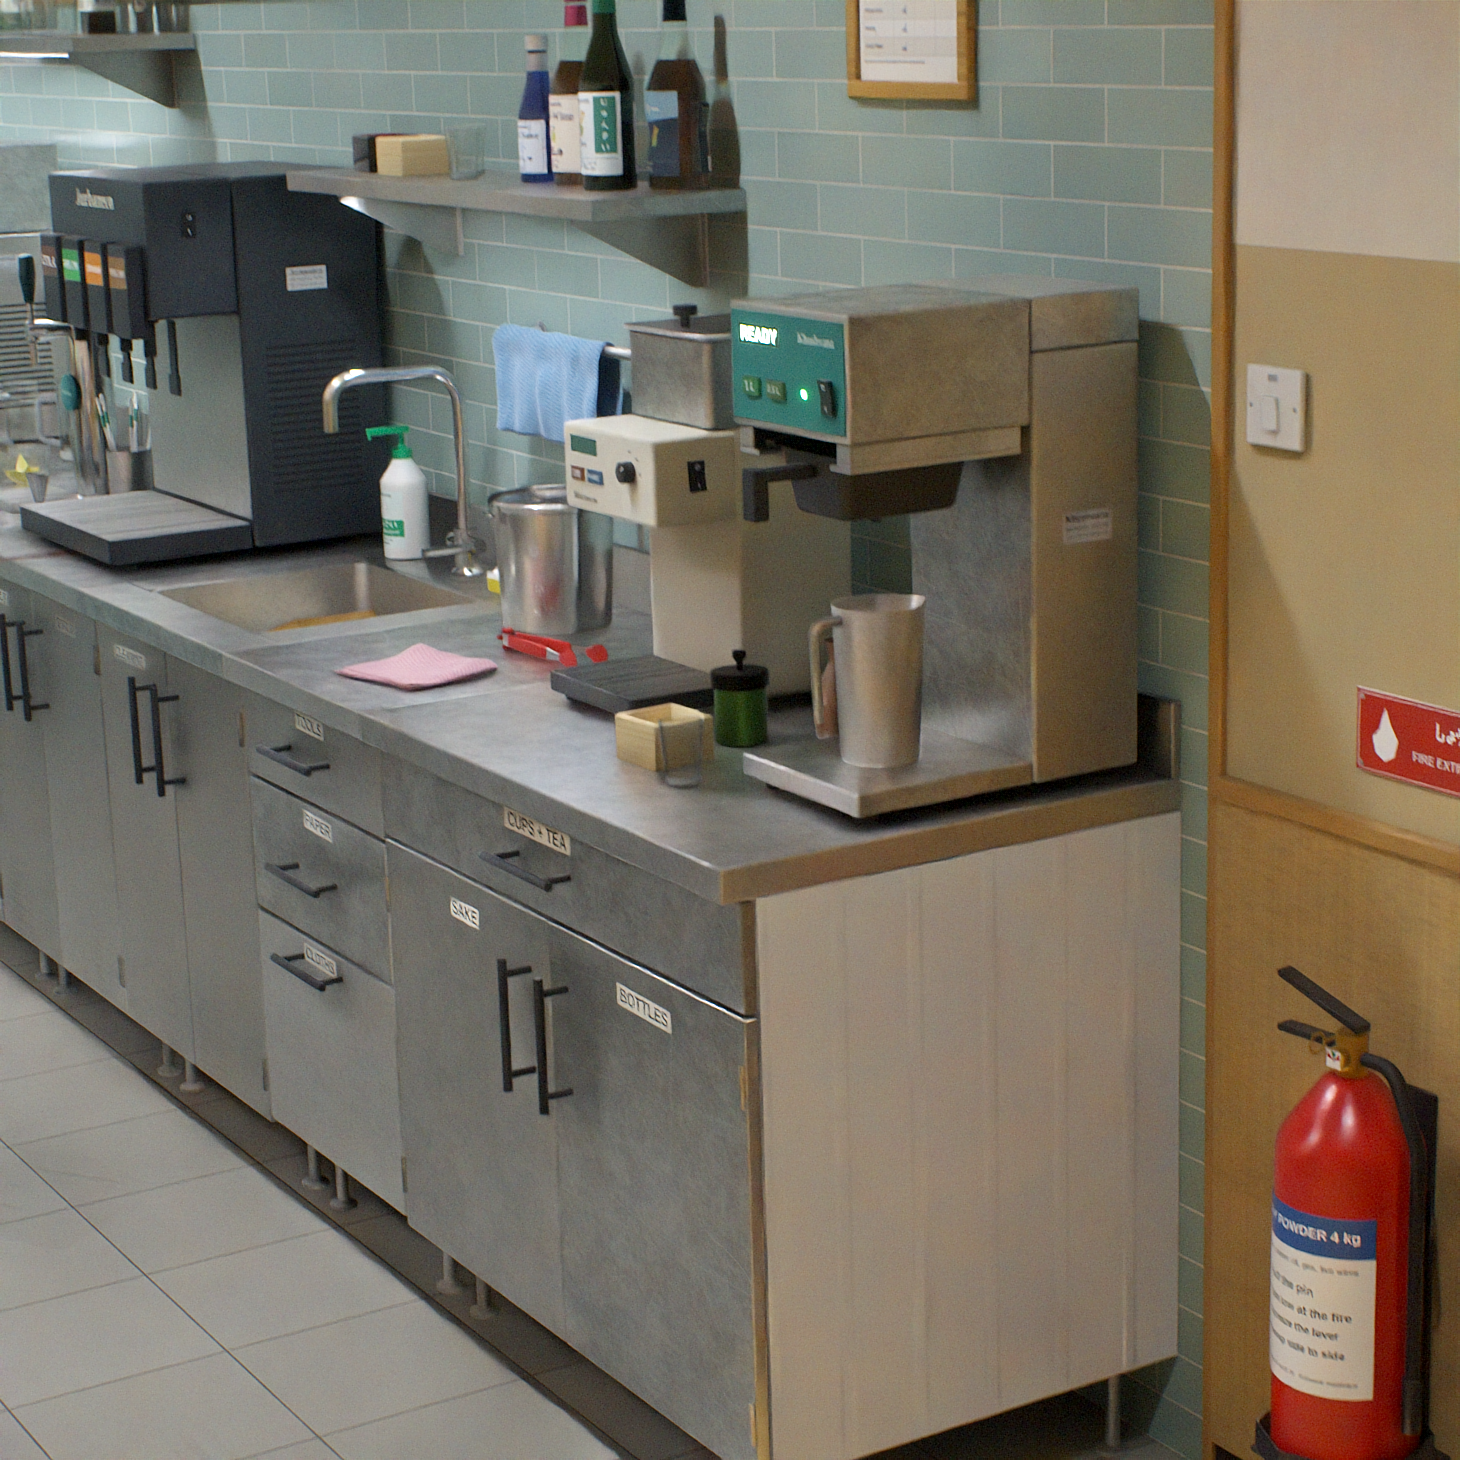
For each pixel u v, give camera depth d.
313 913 4.235
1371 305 3.115
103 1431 3.837
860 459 3.235
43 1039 5.296
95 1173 4.683
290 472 5.057
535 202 4.121
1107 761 3.483
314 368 5.045
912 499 3.348
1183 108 3.319
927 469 3.344
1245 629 3.361
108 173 5.120
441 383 5.004
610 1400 3.880
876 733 3.408
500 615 4.511
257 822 4.366
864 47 3.810
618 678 3.905
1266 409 3.251
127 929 4.932
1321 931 3.300
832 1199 3.343
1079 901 3.448
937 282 3.489
